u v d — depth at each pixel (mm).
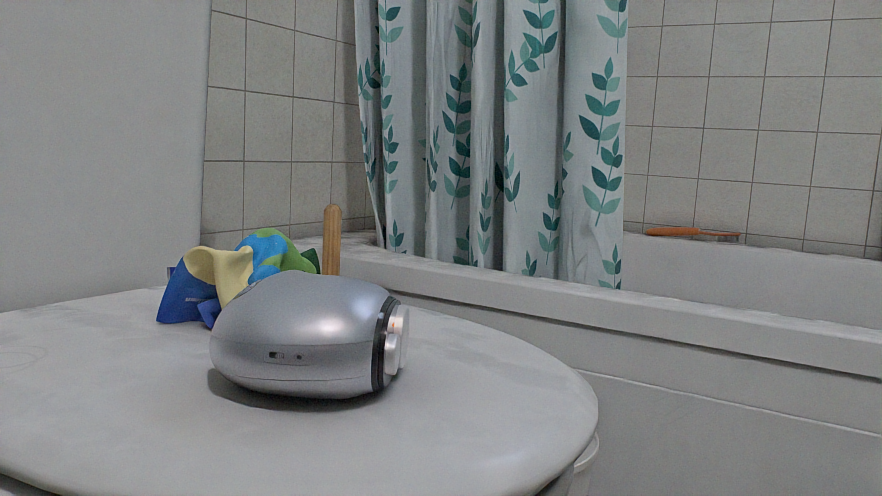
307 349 351
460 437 350
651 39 1533
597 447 755
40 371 399
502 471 329
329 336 354
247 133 1091
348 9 1266
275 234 516
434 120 1056
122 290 710
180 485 297
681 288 1477
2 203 596
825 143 1383
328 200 1281
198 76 752
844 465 742
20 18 587
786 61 1405
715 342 797
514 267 1009
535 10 988
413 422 360
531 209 1046
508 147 986
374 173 1220
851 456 738
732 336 787
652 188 1562
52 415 346
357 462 317
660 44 1525
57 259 645
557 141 1087
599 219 999
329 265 882
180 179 751
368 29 1181
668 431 834
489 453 337
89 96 649
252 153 1105
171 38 716
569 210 1032
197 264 495
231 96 1055
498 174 1077
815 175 1397
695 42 1488
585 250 1016
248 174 1103
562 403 409
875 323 1303
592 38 962
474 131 1018
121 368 410
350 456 322
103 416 347
